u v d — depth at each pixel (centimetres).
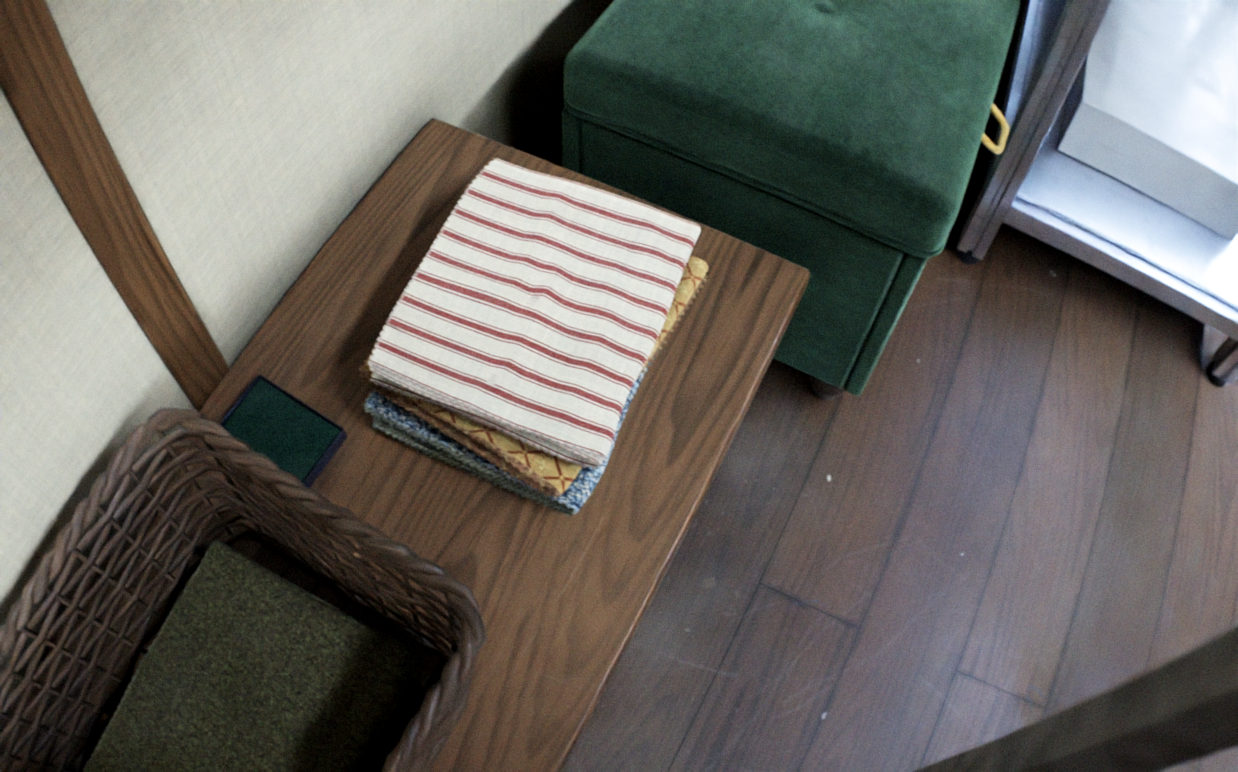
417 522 71.4
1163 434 113.0
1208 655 19.8
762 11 85.0
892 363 116.2
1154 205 113.8
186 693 56.6
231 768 54.7
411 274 82.9
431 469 73.7
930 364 116.4
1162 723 20.4
